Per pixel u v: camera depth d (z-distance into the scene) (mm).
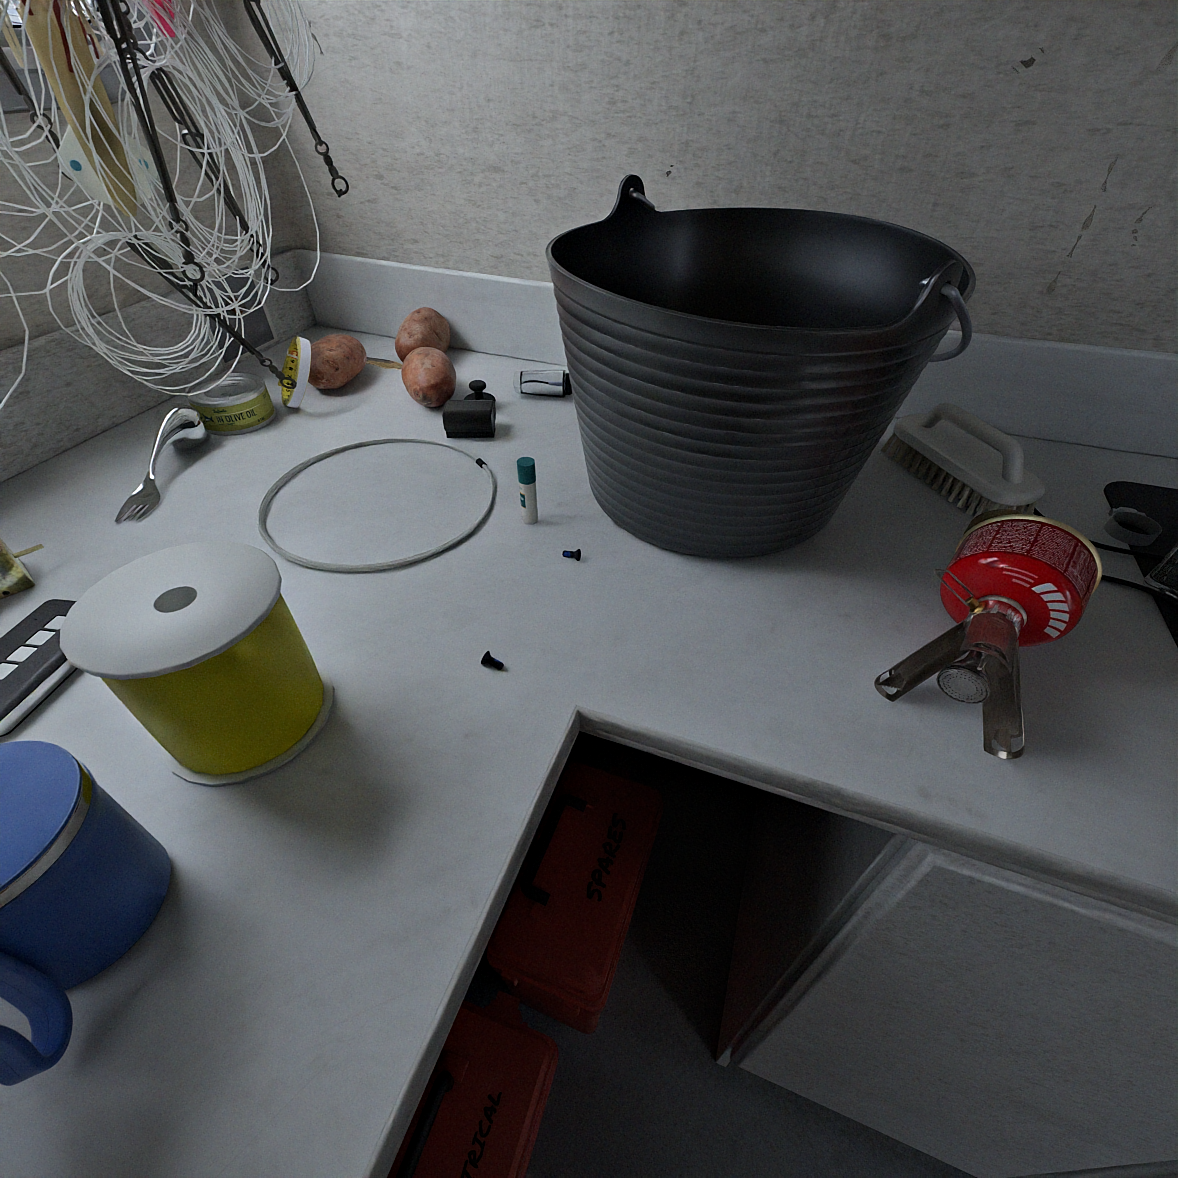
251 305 845
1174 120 536
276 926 326
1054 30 526
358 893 338
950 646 447
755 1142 940
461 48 676
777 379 394
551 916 884
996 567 433
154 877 324
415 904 334
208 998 303
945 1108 692
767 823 1074
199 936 323
